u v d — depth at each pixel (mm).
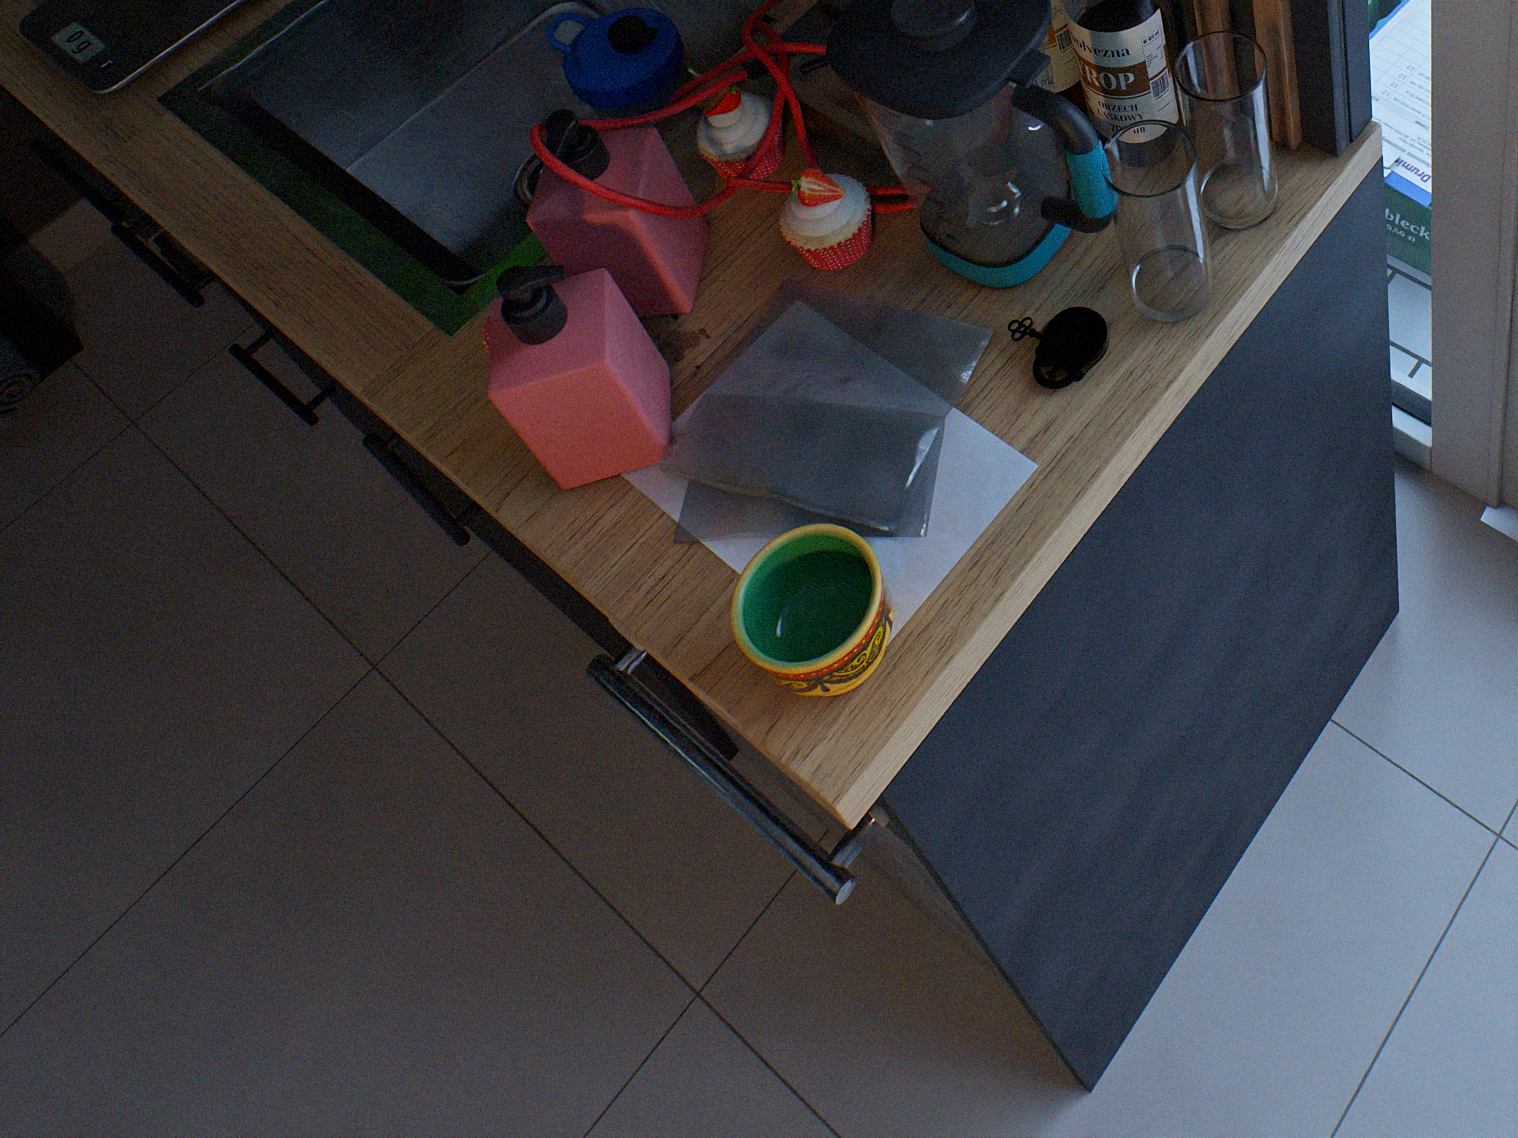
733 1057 1639
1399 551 1926
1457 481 1960
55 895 1824
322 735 1918
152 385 2298
